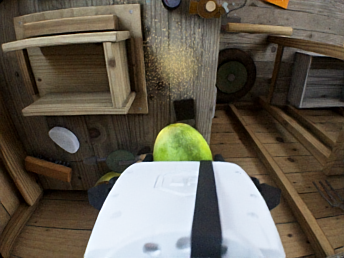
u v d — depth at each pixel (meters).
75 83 0.440
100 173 0.621
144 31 0.416
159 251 0.065
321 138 1.047
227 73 1.275
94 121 0.522
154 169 0.145
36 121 0.514
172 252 0.064
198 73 0.468
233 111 1.289
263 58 1.294
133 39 0.388
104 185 0.165
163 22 0.409
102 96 0.418
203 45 0.436
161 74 0.466
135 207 0.095
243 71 1.265
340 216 0.592
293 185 0.740
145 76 0.467
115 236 0.076
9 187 0.550
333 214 0.603
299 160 0.883
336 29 1.192
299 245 0.517
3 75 0.442
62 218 0.596
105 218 0.088
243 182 0.125
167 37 0.425
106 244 0.072
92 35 0.295
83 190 0.712
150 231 0.065
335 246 0.497
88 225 0.581
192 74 0.469
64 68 0.421
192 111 0.502
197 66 0.460
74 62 0.416
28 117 0.507
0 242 0.447
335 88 1.187
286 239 0.538
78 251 0.502
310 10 1.134
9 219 0.529
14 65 0.433
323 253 0.453
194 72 0.467
